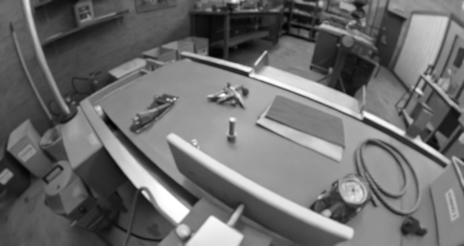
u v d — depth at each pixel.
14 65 0.553
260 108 0.379
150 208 0.866
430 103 0.960
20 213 0.478
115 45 1.452
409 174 0.206
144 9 1.517
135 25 1.546
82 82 1.277
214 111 0.366
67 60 1.042
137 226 0.759
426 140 0.924
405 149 0.264
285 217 0.121
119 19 1.343
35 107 0.862
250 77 0.525
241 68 0.531
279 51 3.455
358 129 0.327
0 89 0.469
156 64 1.204
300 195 0.213
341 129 0.318
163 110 0.359
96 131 0.284
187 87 0.448
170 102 0.366
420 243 0.089
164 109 0.353
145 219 0.804
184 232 0.112
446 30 0.908
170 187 0.284
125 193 0.918
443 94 0.706
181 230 0.113
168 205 0.189
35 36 0.167
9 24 0.365
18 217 0.441
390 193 0.180
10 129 0.626
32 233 0.430
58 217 0.633
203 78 0.492
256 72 0.546
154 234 0.740
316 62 2.711
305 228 0.113
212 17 2.579
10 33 0.410
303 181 0.232
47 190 0.414
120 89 0.483
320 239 0.111
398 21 2.852
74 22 0.941
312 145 0.287
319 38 2.429
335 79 1.590
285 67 2.678
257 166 0.257
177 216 0.178
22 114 0.739
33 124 0.870
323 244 0.113
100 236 0.496
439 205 0.108
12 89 0.591
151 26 1.734
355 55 1.618
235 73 0.551
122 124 0.322
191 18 2.213
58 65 0.974
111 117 0.339
